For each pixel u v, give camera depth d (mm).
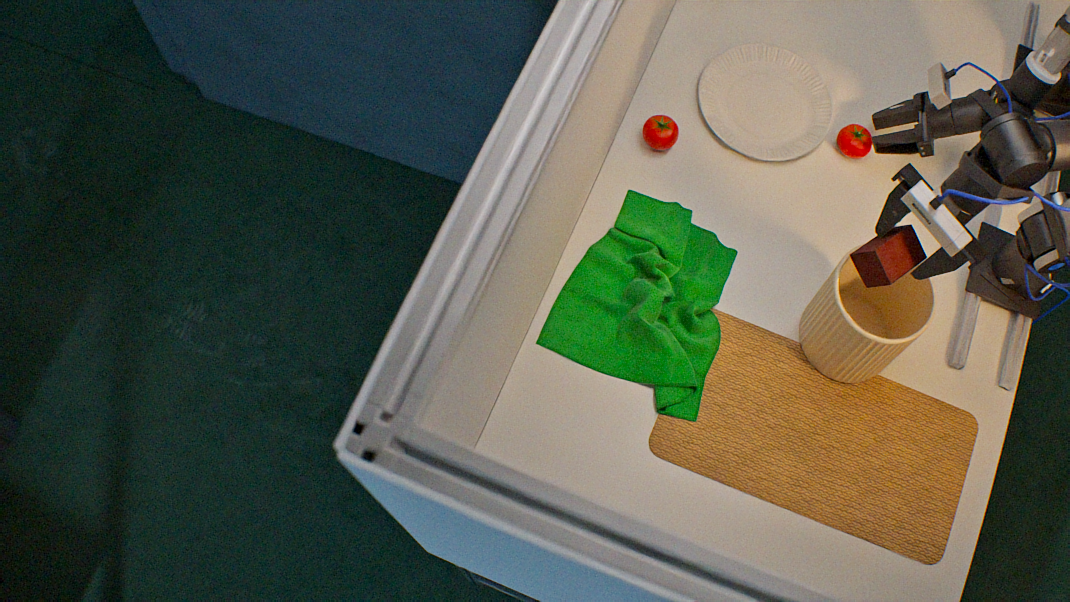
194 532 2023
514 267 1097
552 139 798
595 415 1373
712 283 1430
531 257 1188
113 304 2208
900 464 1340
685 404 1373
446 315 719
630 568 654
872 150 1522
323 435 2098
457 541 916
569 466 1348
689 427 1363
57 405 2122
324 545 2014
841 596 1279
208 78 2276
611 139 1501
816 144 1504
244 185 2313
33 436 2096
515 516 667
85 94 2417
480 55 1752
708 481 1339
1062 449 2067
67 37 2485
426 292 725
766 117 1540
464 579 1989
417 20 1720
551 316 1423
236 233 2269
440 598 1976
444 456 682
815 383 1384
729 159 1515
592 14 813
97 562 1997
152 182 2320
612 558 656
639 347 1393
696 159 1515
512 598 1975
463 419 1167
